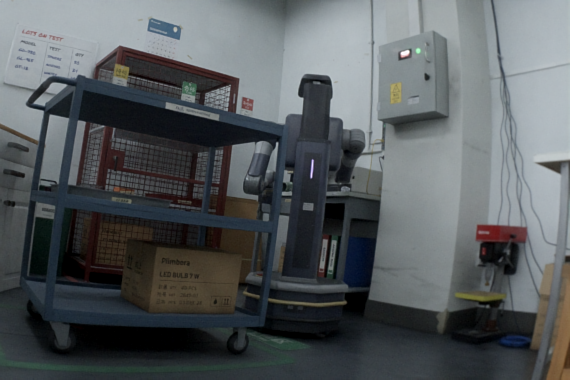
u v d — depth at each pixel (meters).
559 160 1.022
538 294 1.840
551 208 1.921
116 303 1.678
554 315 0.937
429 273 2.213
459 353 1.621
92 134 3.385
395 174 2.591
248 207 4.043
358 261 2.741
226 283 1.741
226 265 1.749
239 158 4.162
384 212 2.607
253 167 2.266
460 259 2.127
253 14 4.392
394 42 2.577
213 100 3.834
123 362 1.394
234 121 1.685
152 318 1.478
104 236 3.103
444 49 2.356
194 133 1.951
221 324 1.585
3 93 3.333
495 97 2.389
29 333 1.526
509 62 2.316
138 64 3.228
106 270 2.973
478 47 2.405
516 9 2.284
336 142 2.259
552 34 2.037
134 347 1.591
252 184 2.214
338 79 3.740
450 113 2.300
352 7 3.708
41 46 3.477
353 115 3.516
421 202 2.376
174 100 1.590
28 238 1.829
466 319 2.135
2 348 1.290
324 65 3.928
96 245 2.965
